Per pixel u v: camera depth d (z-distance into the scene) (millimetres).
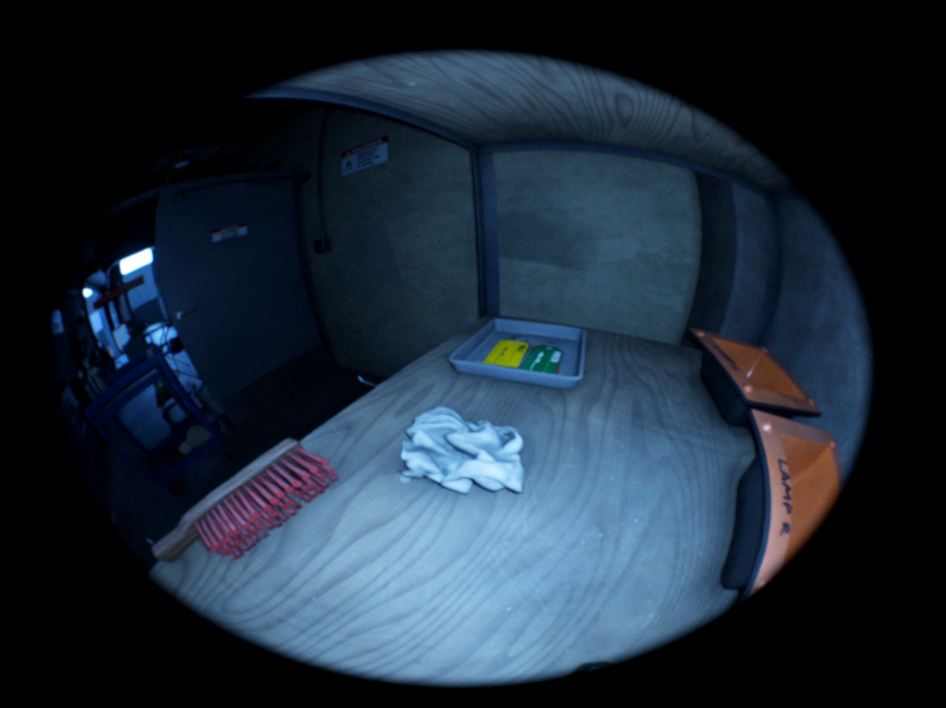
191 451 919
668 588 76
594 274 898
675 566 102
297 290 1590
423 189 915
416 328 1481
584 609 87
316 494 224
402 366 1740
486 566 155
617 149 276
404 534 191
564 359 487
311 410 1572
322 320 1825
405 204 1003
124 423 1116
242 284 1184
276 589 94
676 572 93
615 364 465
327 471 236
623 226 708
